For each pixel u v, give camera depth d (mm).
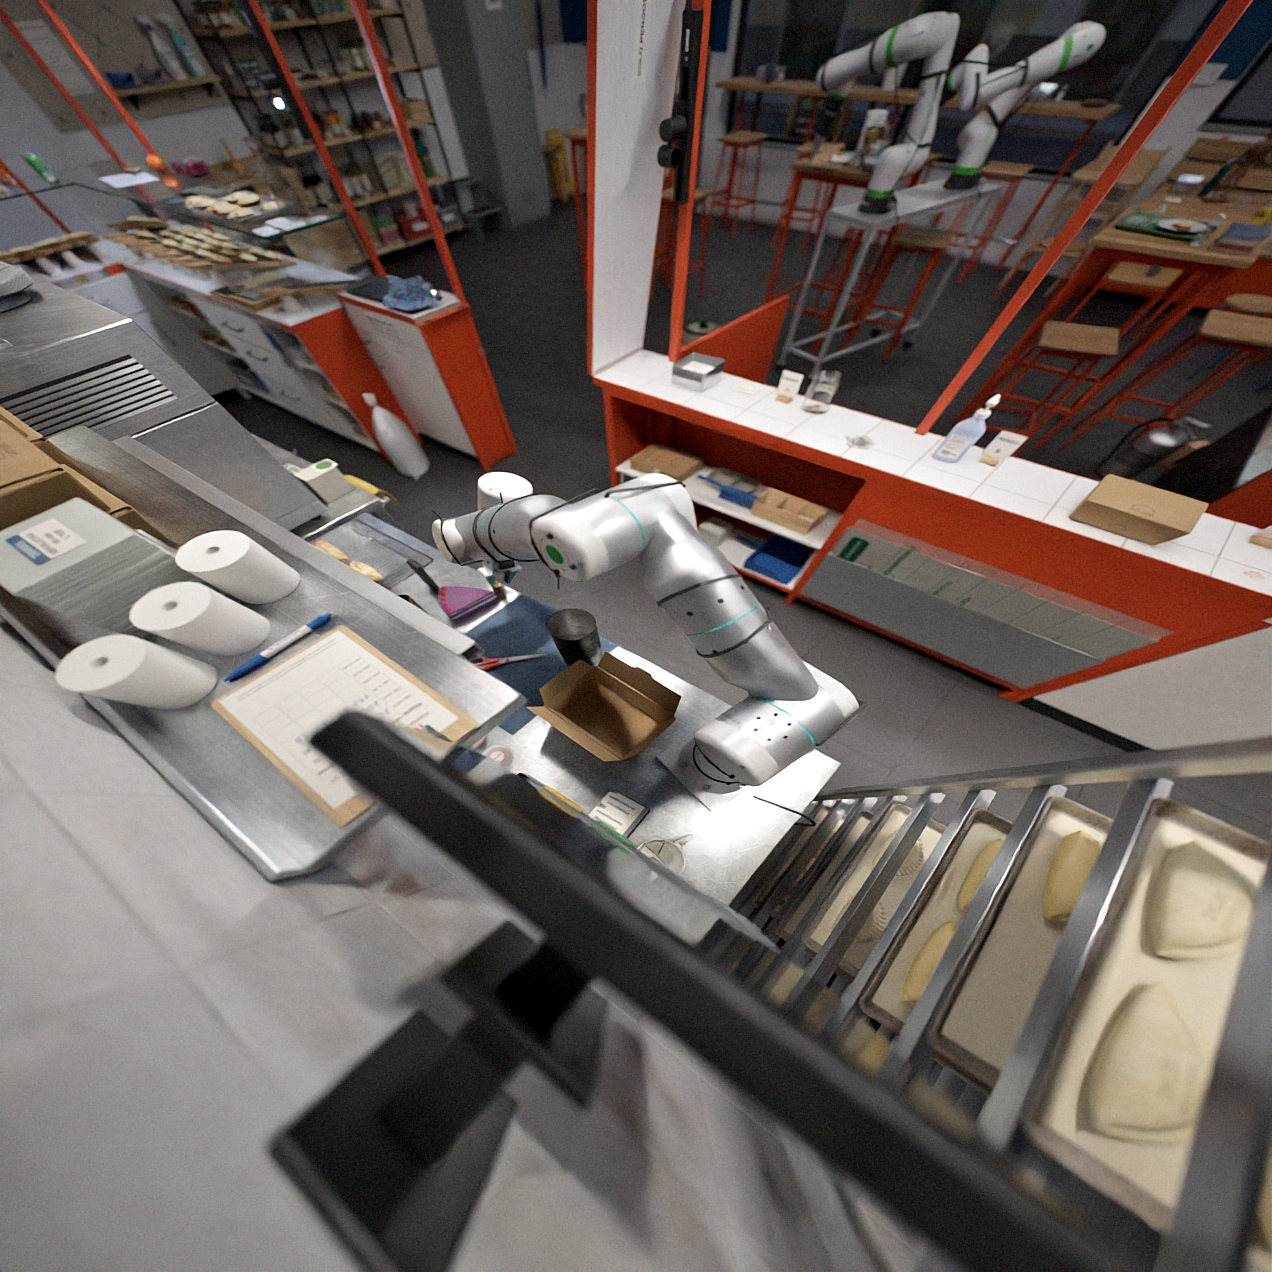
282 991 274
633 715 1003
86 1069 182
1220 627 1194
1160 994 329
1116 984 344
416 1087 231
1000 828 606
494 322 3825
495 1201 233
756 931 392
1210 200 2913
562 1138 299
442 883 566
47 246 2447
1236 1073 234
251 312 2137
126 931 249
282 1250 168
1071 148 6309
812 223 4621
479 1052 237
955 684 1962
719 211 4964
